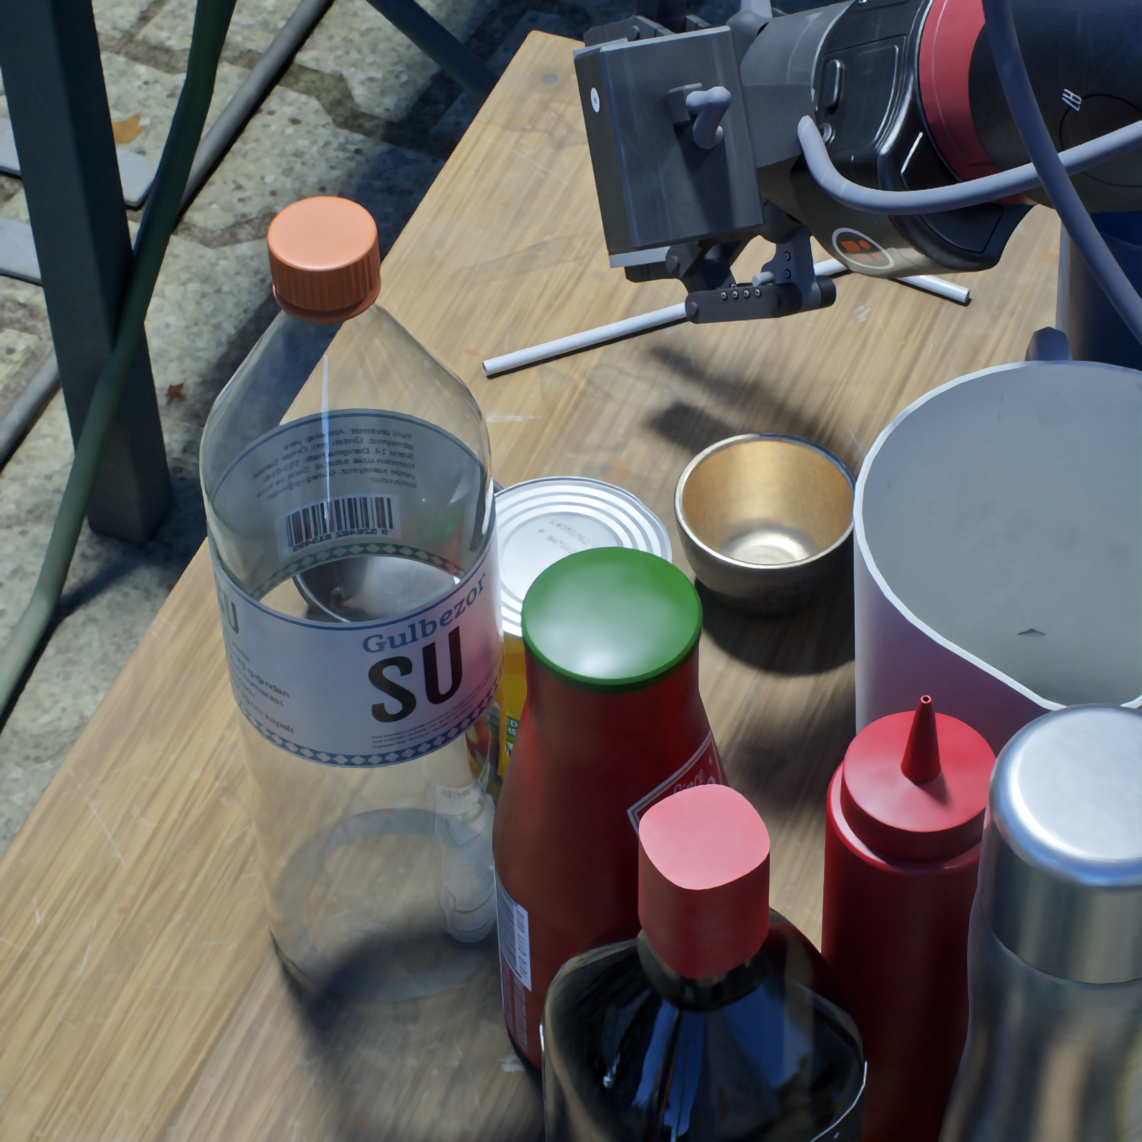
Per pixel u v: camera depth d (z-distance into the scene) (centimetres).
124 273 189.3
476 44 234.0
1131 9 101.5
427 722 104.6
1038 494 115.9
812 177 111.5
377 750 104.8
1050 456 114.6
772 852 119.6
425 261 140.2
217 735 123.6
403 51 233.4
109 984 116.4
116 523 202.4
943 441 112.6
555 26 234.9
